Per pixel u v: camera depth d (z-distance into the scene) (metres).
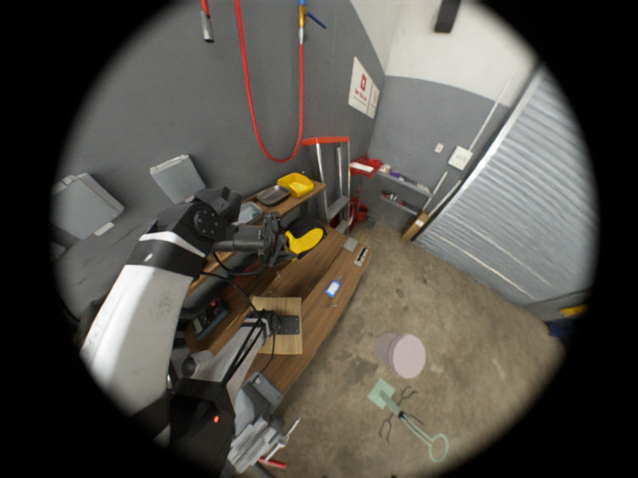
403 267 1.346
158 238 0.054
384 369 0.598
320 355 0.703
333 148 0.696
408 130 0.892
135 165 0.081
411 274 1.272
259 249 0.198
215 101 0.148
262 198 0.396
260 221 0.328
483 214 0.763
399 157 1.141
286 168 0.482
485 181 0.622
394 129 0.971
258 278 0.448
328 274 0.494
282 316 0.340
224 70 0.114
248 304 0.366
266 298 0.384
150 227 0.059
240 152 0.283
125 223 0.090
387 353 0.557
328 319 0.365
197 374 0.055
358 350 0.734
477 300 0.899
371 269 1.324
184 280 0.070
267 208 0.372
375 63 0.446
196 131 0.156
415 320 0.882
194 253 0.085
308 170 0.617
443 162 0.857
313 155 0.476
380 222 1.926
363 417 0.332
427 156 0.935
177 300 0.058
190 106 0.115
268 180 0.435
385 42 0.346
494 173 0.528
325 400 0.440
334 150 0.718
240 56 0.112
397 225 1.742
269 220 0.205
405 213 1.534
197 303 0.323
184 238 0.075
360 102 0.615
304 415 0.347
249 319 0.215
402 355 0.493
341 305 0.404
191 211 0.085
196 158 0.188
